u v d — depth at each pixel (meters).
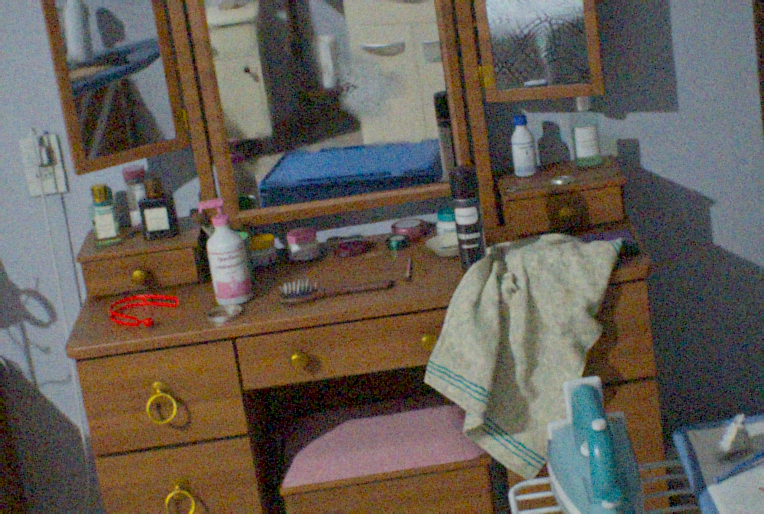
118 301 3.475
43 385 3.819
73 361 3.805
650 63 3.646
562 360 3.310
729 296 3.796
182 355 3.330
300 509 3.455
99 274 3.542
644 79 3.656
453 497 3.463
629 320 3.330
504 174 3.657
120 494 3.409
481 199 3.623
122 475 3.397
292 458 3.508
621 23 3.621
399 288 3.372
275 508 3.645
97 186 3.538
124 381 3.342
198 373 3.341
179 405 3.359
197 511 3.423
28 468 3.874
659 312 3.803
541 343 3.331
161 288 3.568
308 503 3.452
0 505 3.662
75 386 3.767
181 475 3.400
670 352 3.830
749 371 3.847
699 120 3.683
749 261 3.775
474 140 3.587
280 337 3.324
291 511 3.455
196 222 3.497
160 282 3.549
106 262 3.535
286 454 3.572
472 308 3.282
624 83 3.657
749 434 2.308
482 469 3.449
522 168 3.609
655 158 3.705
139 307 3.486
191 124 3.564
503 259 3.395
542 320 3.319
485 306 3.292
